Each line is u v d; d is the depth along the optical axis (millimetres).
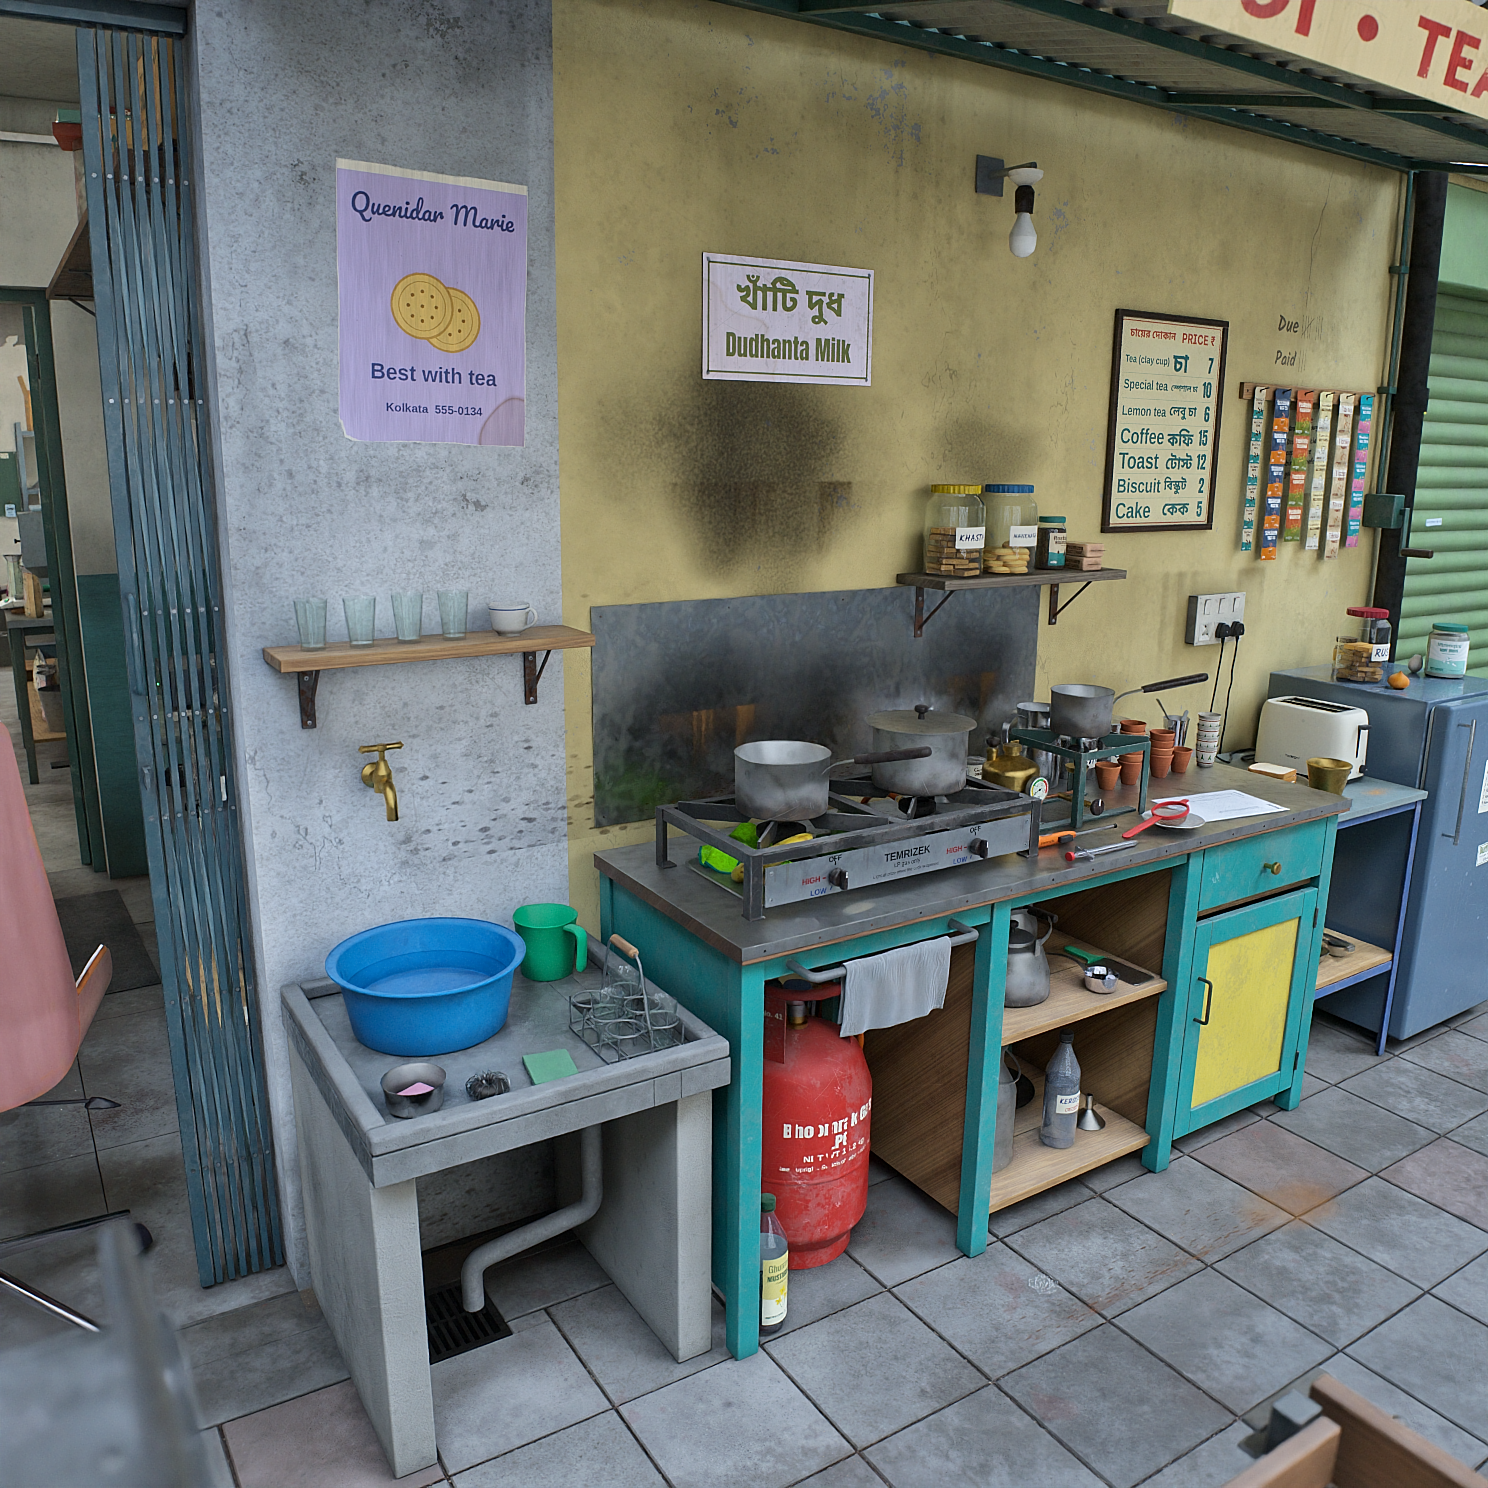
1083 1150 2726
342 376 2064
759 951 2000
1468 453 4234
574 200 2217
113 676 4444
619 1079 1929
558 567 2347
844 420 2630
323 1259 2207
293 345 2013
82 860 4709
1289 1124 2988
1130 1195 2702
